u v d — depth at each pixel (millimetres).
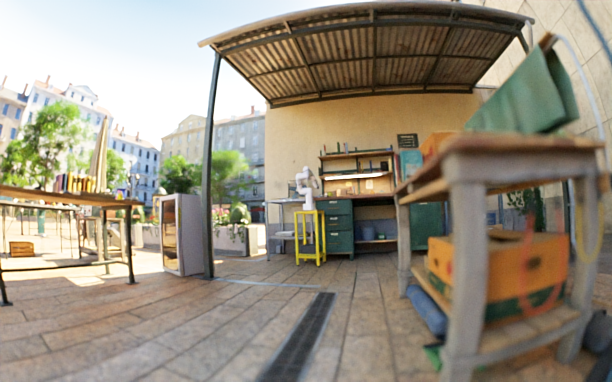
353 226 3237
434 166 639
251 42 2295
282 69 3115
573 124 1906
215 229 3700
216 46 2368
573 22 1138
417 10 1854
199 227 2343
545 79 506
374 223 3599
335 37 2451
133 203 1740
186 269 2130
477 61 2608
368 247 3580
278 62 2969
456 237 500
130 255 1682
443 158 540
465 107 3423
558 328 330
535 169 412
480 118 1158
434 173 759
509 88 781
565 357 301
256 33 2249
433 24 1879
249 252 3652
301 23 2135
